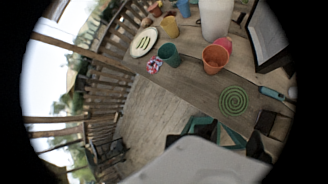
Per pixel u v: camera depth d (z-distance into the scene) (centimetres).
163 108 115.5
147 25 46.1
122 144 165.9
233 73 20.3
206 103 24.3
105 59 90.1
